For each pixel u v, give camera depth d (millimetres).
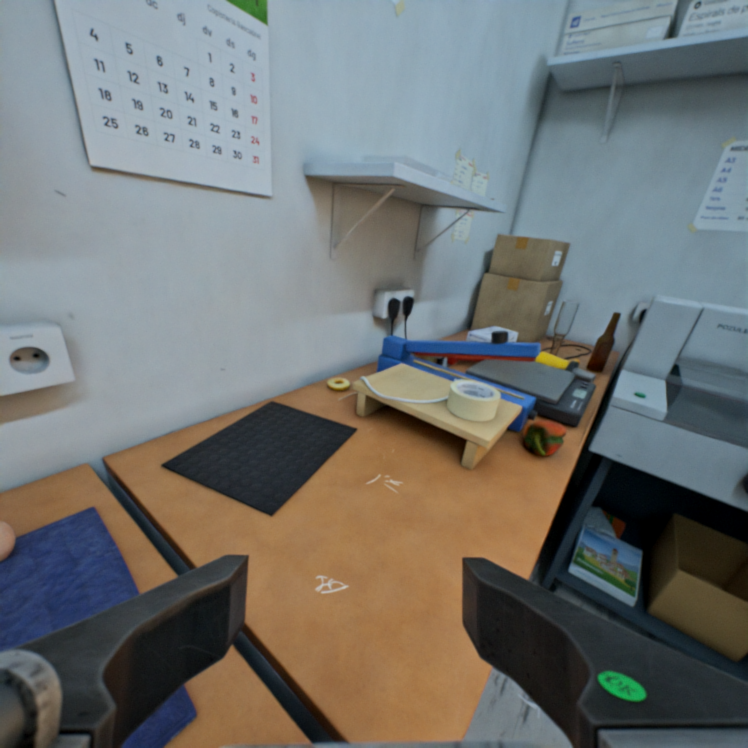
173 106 520
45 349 472
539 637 96
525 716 1067
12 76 399
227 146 598
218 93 560
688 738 58
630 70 1292
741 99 1240
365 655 366
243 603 128
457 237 1377
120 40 453
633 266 1555
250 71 586
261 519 516
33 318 484
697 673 73
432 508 575
